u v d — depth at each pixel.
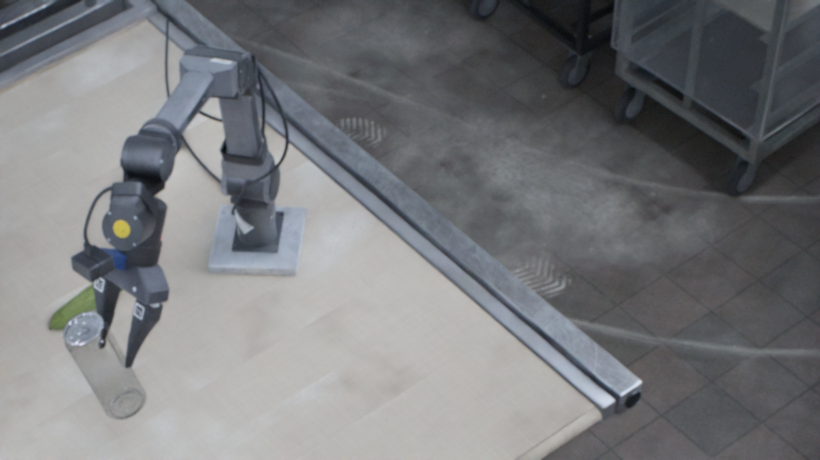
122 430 2.573
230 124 2.570
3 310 2.748
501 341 2.638
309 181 2.895
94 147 2.985
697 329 3.825
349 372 2.618
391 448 2.518
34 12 3.219
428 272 2.741
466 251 2.743
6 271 2.804
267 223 2.739
